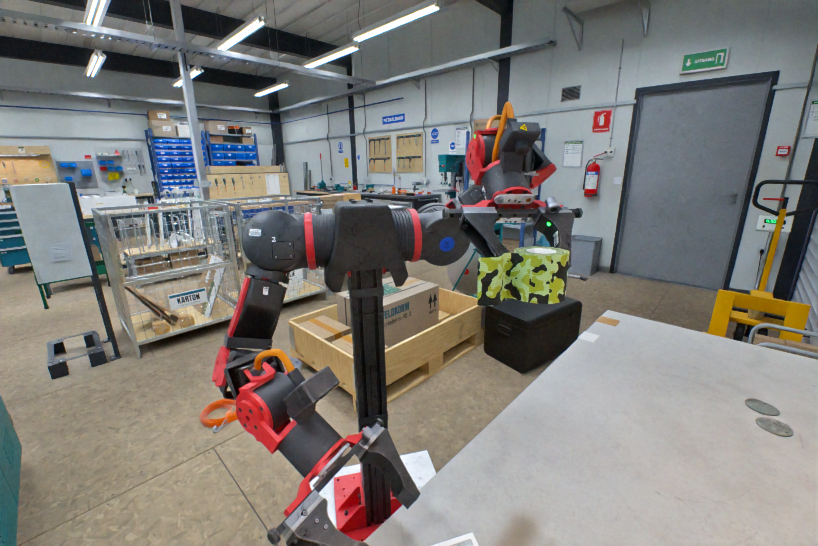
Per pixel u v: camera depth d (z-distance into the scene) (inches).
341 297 90.41
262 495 56.67
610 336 33.25
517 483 17.83
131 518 52.58
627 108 154.45
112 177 275.36
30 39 226.89
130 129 280.44
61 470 61.12
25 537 49.30
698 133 141.09
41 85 239.71
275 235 22.98
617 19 149.75
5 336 113.02
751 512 15.86
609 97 158.32
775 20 118.01
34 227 81.63
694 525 15.40
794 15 114.67
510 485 17.73
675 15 136.27
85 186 266.71
